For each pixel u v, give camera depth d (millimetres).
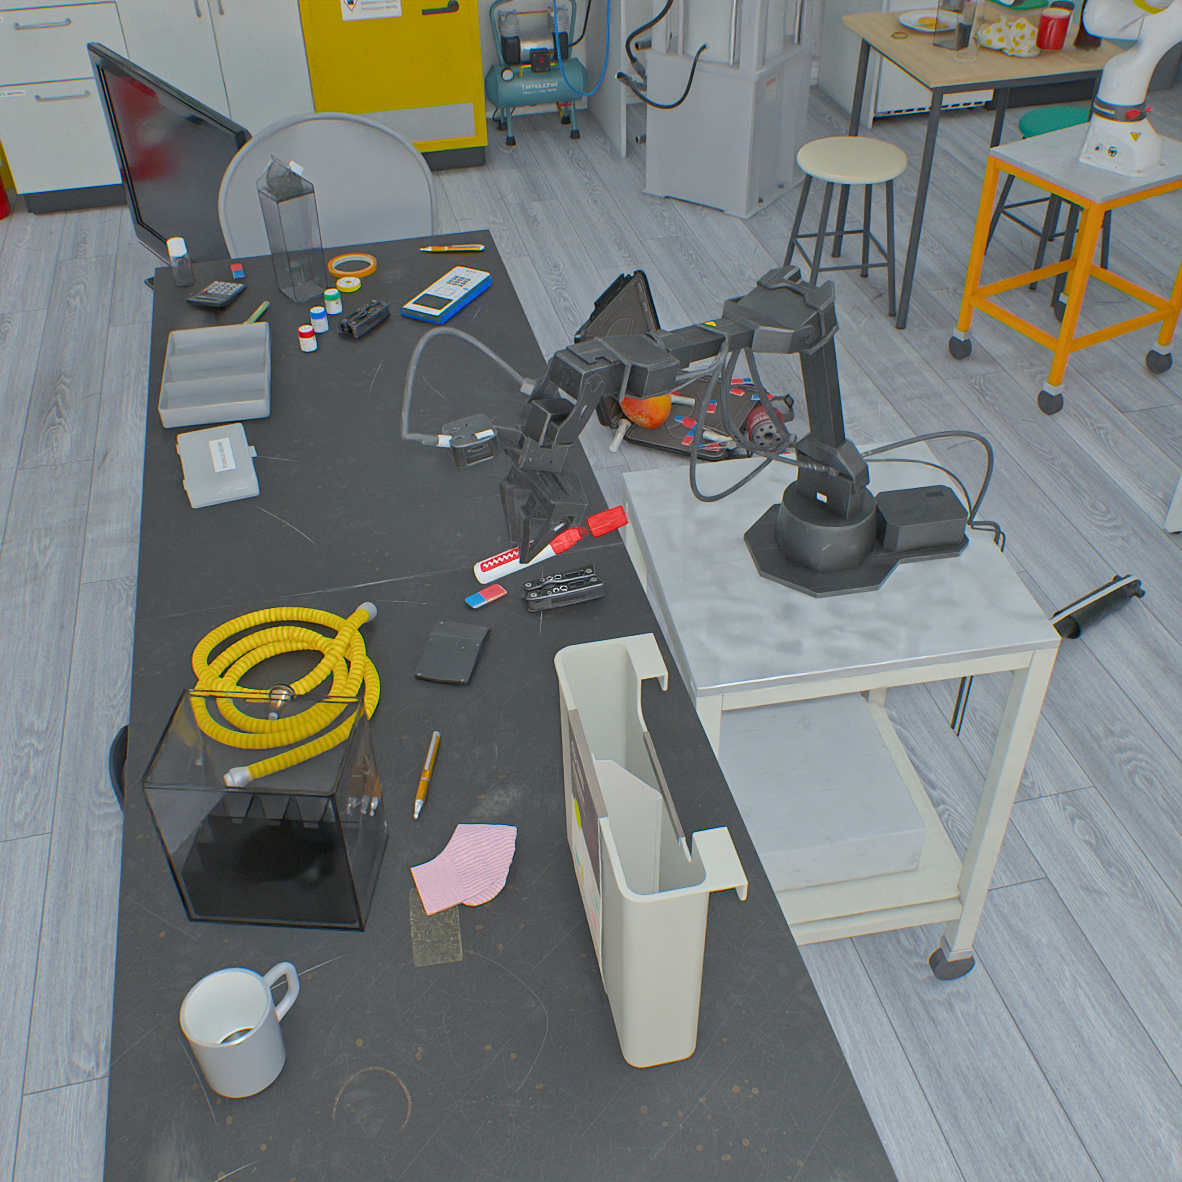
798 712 2115
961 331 3582
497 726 1519
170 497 1897
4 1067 1993
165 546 1804
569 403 1263
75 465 3301
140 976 1261
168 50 4262
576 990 1241
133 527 3087
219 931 1301
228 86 4376
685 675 1612
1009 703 1698
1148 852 2278
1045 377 3558
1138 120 3100
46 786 2445
